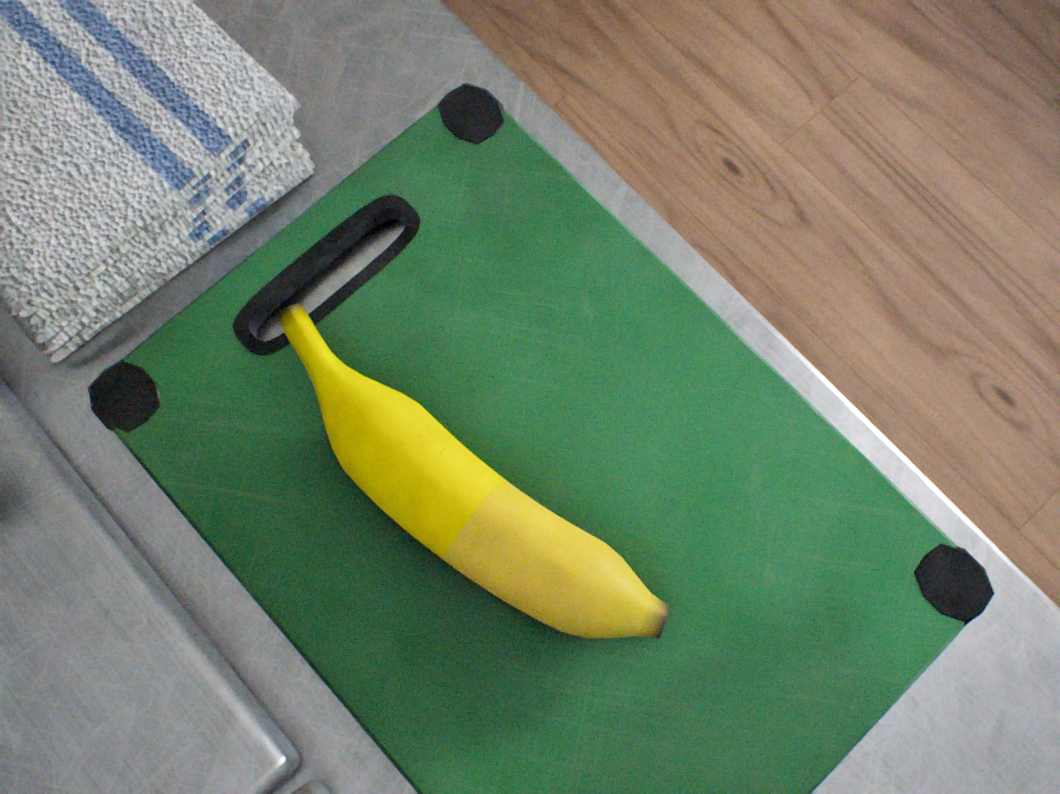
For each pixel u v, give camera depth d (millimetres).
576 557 366
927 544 404
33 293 394
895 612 397
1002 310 1402
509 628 394
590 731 384
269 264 435
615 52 1509
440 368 423
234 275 433
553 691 388
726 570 401
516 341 426
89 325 432
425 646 392
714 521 406
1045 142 1473
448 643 393
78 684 373
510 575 367
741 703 387
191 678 374
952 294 1408
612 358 424
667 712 386
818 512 407
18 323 411
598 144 1468
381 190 445
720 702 387
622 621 367
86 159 409
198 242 438
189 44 423
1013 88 1497
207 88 418
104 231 401
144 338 439
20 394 432
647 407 419
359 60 476
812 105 1487
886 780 392
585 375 422
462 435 415
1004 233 1434
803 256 1422
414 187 445
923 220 1438
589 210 443
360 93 472
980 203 1446
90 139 411
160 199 405
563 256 437
